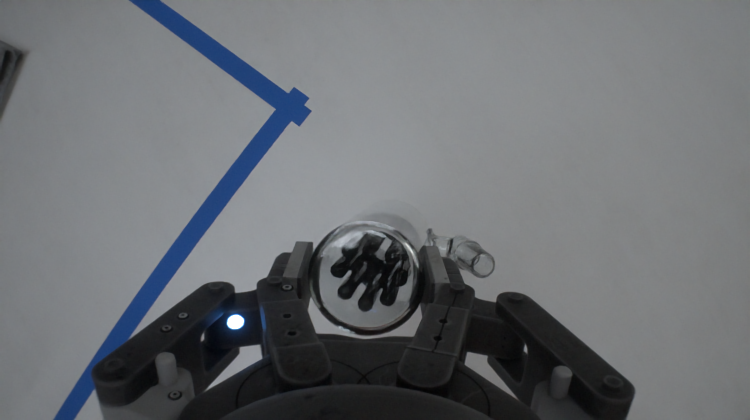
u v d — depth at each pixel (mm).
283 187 396
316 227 394
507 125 402
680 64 410
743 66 411
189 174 395
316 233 393
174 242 391
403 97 403
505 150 401
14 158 394
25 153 395
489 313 157
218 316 146
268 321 129
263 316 136
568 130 403
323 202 395
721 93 408
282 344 119
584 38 409
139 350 120
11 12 405
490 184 398
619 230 397
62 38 403
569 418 113
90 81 400
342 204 395
